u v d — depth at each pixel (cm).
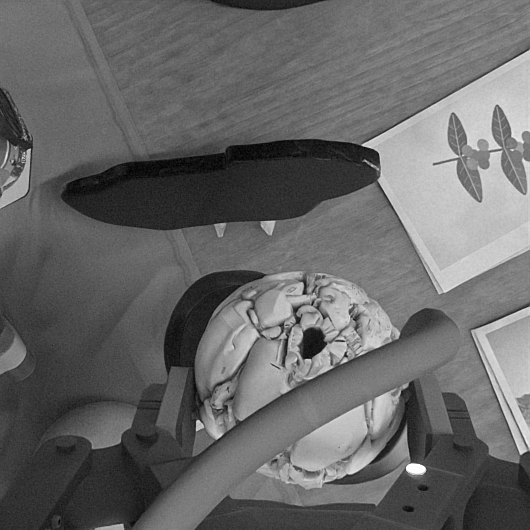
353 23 60.5
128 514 25.2
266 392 26.6
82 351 59.5
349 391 11.3
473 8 59.9
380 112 59.6
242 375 27.0
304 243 59.1
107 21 61.9
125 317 59.5
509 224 57.8
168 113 60.8
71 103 61.4
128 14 61.9
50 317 59.9
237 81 60.7
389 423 27.9
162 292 59.4
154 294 59.5
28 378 59.6
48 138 61.3
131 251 59.9
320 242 59.0
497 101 58.8
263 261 59.2
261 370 26.7
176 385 28.2
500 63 59.3
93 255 60.1
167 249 59.7
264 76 60.6
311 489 57.3
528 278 57.6
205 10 61.4
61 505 22.9
